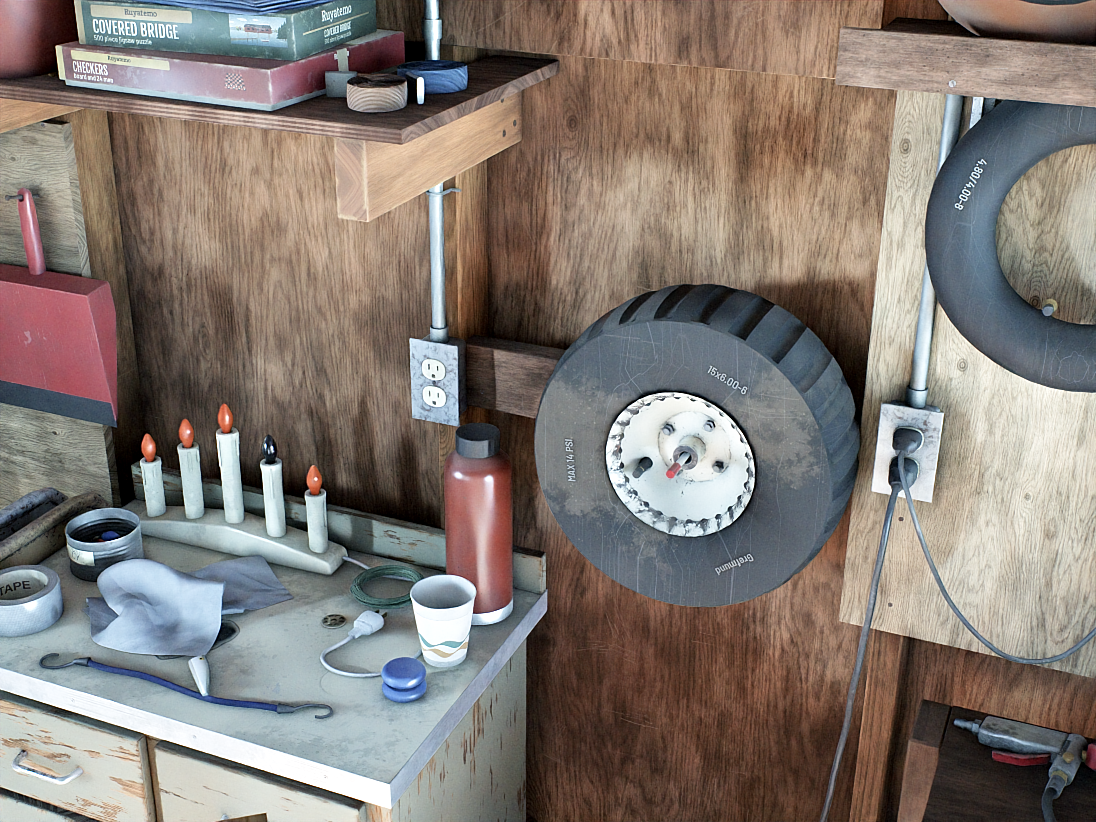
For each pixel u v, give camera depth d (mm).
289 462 2160
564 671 2103
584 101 1745
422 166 1555
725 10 1535
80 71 1552
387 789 1569
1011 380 1562
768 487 1586
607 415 1636
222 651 1799
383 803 1581
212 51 1511
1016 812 1533
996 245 1512
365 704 1700
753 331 1543
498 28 1647
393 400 2037
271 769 1633
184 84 1494
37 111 1859
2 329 2065
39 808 1850
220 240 2050
